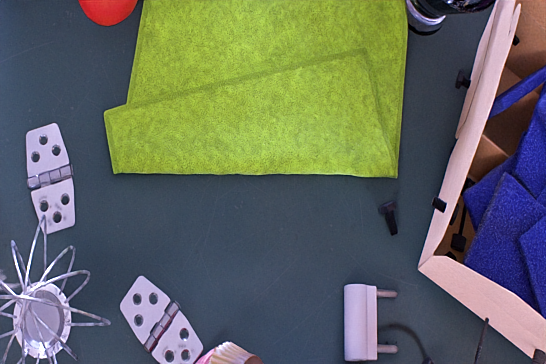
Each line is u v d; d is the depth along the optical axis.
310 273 0.623
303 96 0.643
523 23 0.610
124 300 0.614
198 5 0.658
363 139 0.636
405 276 0.625
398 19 0.655
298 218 0.631
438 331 0.617
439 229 0.559
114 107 0.643
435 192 0.638
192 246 0.625
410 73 0.656
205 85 0.643
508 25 0.504
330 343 0.614
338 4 0.662
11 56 0.649
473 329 0.618
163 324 0.605
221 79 0.647
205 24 0.655
